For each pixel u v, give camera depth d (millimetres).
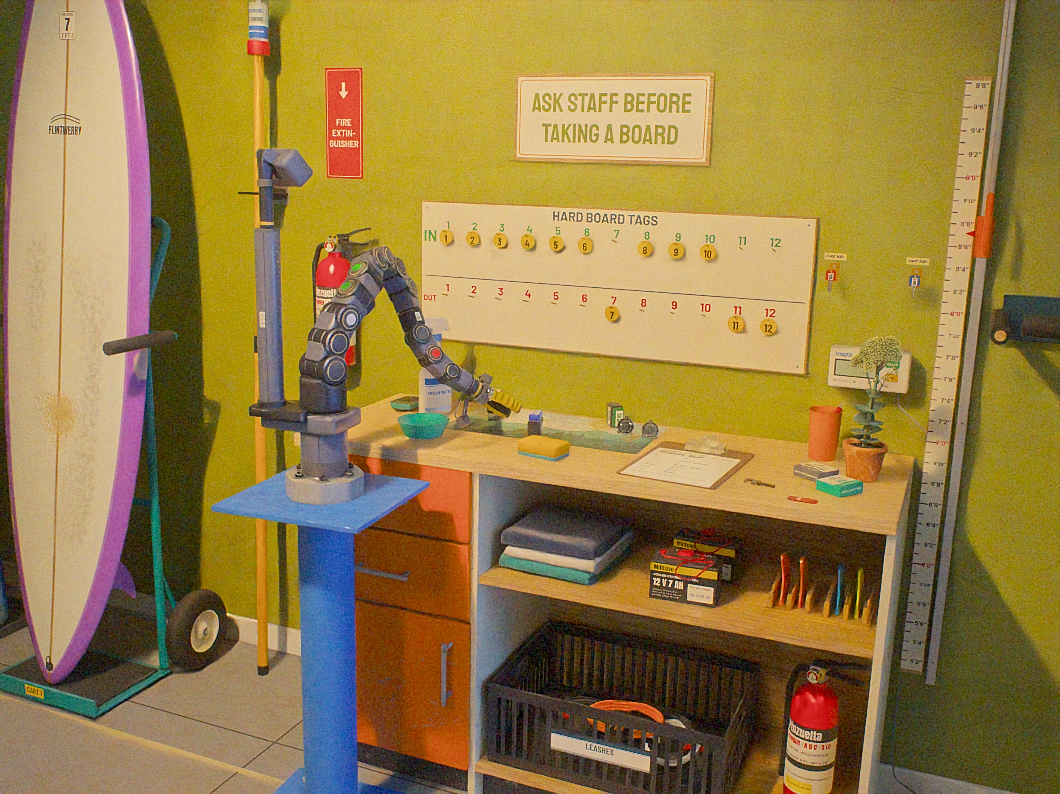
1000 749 2570
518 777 2544
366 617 2605
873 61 2380
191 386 3351
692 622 2295
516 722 2548
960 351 2418
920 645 2586
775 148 2503
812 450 2453
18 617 3584
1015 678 2523
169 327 3339
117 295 2886
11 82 3401
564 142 2697
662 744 2681
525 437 2468
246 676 3236
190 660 3201
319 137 2987
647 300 2686
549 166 2734
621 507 2811
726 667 2727
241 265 3181
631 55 2594
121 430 2933
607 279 2718
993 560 2490
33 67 2923
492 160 2794
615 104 2625
